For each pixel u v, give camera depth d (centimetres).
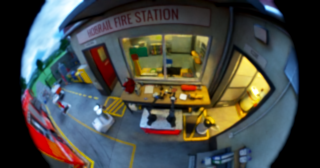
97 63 246.7
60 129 167.4
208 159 88.4
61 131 162.5
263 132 33.2
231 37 112.2
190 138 192.3
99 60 255.5
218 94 198.8
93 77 237.6
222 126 197.4
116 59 190.6
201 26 119.2
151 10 109.1
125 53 184.0
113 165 133.5
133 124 235.2
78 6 29.8
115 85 368.3
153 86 225.3
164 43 158.0
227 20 96.0
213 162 77.8
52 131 111.9
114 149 172.3
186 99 188.3
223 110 236.4
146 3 102.0
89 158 128.9
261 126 40.7
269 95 38.8
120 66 204.9
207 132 195.7
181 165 139.2
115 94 328.1
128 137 204.1
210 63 168.2
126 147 181.0
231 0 39.5
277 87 26.5
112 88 343.6
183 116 245.0
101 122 204.8
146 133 206.5
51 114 207.2
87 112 260.3
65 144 124.0
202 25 115.3
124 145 185.0
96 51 233.8
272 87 34.7
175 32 139.4
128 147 181.5
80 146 150.4
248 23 56.7
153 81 229.3
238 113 210.2
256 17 34.2
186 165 137.1
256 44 55.4
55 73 419.4
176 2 96.7
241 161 38.3
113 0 58.8
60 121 198.3
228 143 97.9
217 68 173.3
